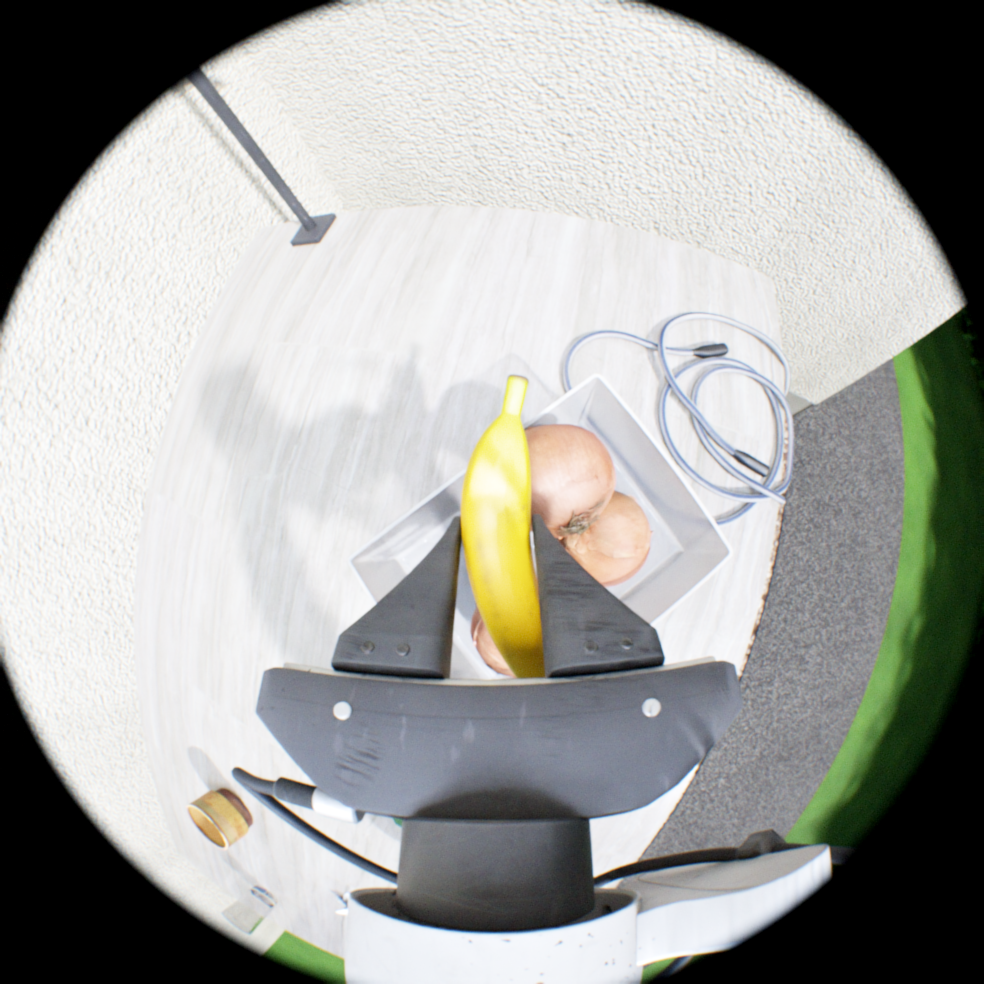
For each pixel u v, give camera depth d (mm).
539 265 363
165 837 356
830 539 951
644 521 252
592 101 322
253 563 363
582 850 55
